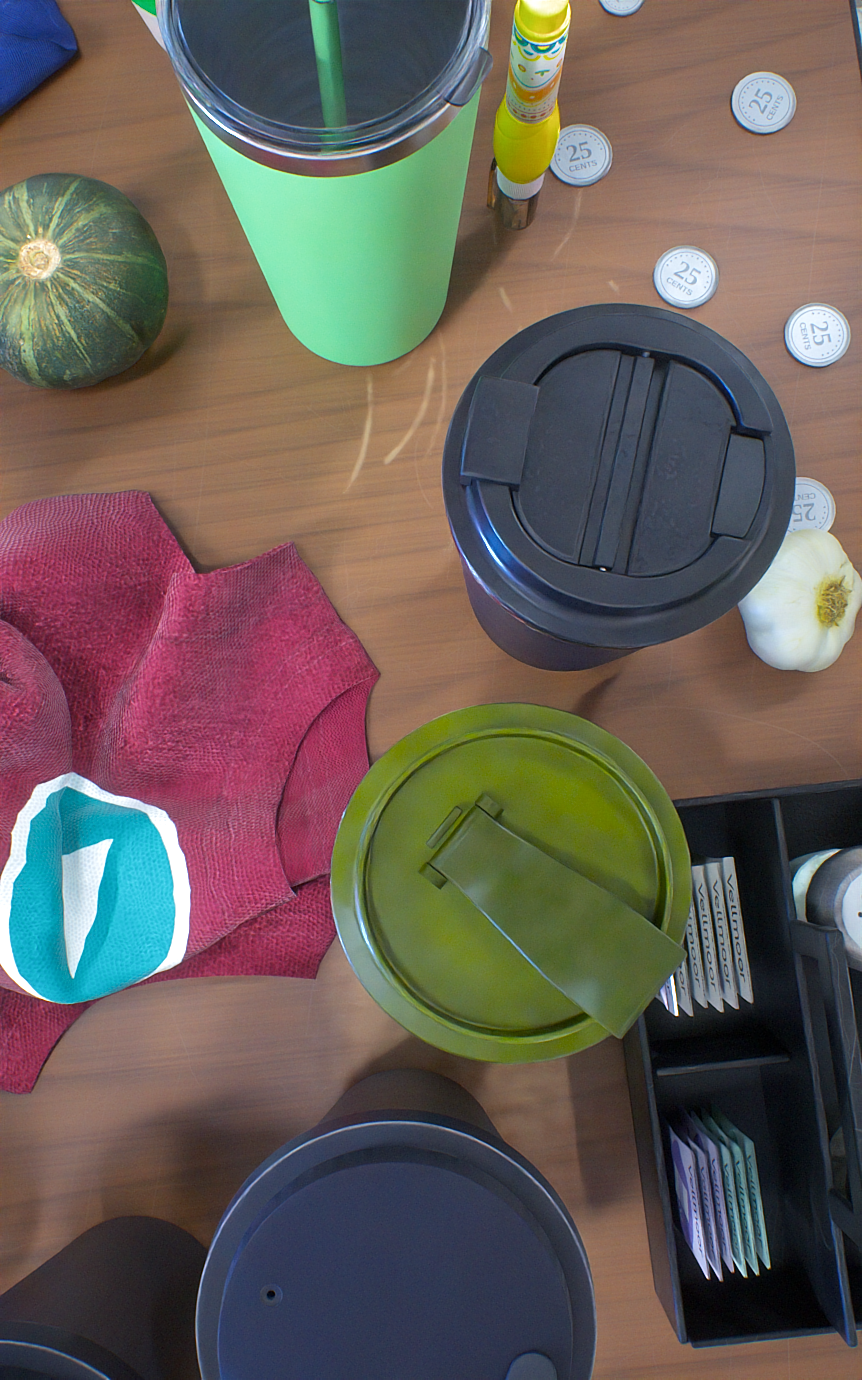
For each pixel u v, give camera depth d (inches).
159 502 20.13
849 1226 15.38
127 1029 19.43
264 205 14.75
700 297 20.21
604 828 13.29
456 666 19.83
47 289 18.12
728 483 13.45
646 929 12.58
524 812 13.32
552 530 13.41
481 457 13.23
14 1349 12.85
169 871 18.63
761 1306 17.68
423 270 17.15
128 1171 19.24
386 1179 12.50
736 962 17.17
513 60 16.03
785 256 20.31
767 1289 18.25
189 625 18.59
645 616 13.64
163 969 18.67
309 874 18.61
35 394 20.32
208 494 20.13
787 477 13.82
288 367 20.29
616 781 13.32
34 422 20.28
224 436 20.21
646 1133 17.80
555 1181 19.13
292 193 14.07
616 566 13.52
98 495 20.02
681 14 20.69
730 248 20.34
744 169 20.44
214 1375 12.78
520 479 13.21
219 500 20.12
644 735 19.69
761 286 20.27
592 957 12.60
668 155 20.49
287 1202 12.51
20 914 17.98
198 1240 19.14
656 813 13.48
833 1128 17.78
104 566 19.39
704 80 20.58
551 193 20.46
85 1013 19.46
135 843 18.79
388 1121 12.97
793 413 20.09
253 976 19.47
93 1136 19.30
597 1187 19.11
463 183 16.13
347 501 20.08
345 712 19.73
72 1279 15.45
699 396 13.51
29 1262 19.15
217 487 20.14
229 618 19.03
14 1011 19.35
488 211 20.45
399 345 19.60
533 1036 12.80
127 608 19.66
